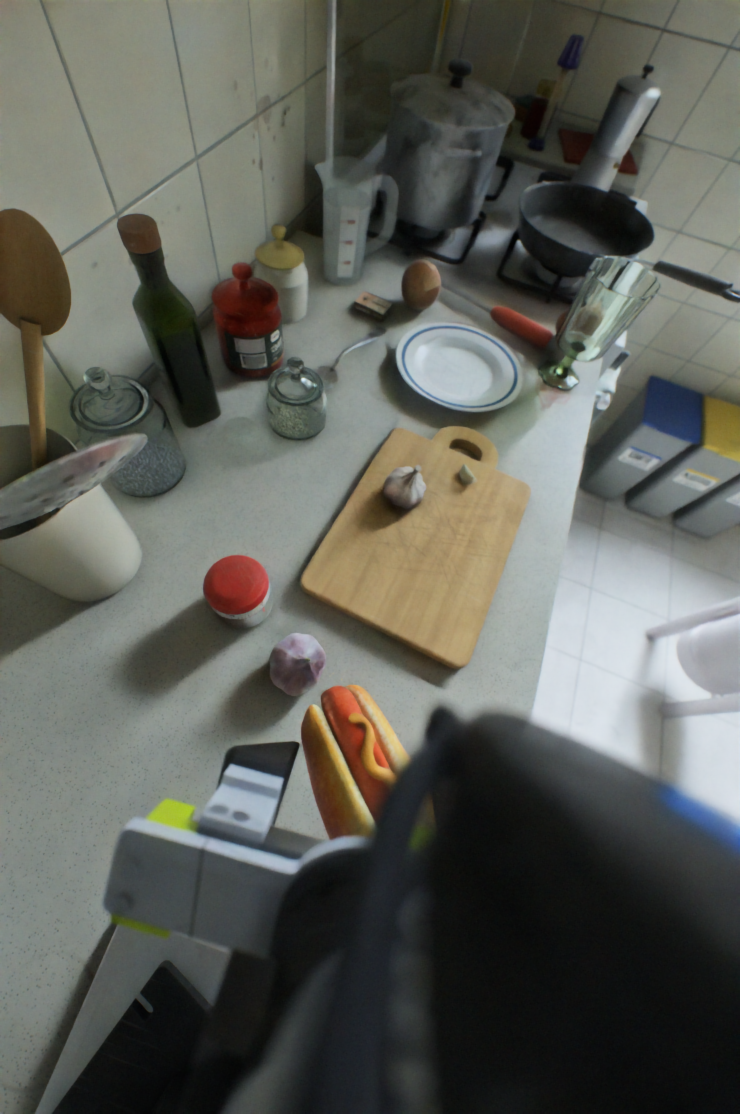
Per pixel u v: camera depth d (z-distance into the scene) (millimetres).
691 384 1445
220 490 473
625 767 57
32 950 292
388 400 561
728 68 897
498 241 790
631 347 1423
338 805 191
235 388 545
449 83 614
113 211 397
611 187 932
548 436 559
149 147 406
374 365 589
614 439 1528
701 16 858
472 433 527
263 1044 74
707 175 1034
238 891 120
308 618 416
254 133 533
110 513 352
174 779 345
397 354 577
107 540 352
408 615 411
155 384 535
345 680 393
